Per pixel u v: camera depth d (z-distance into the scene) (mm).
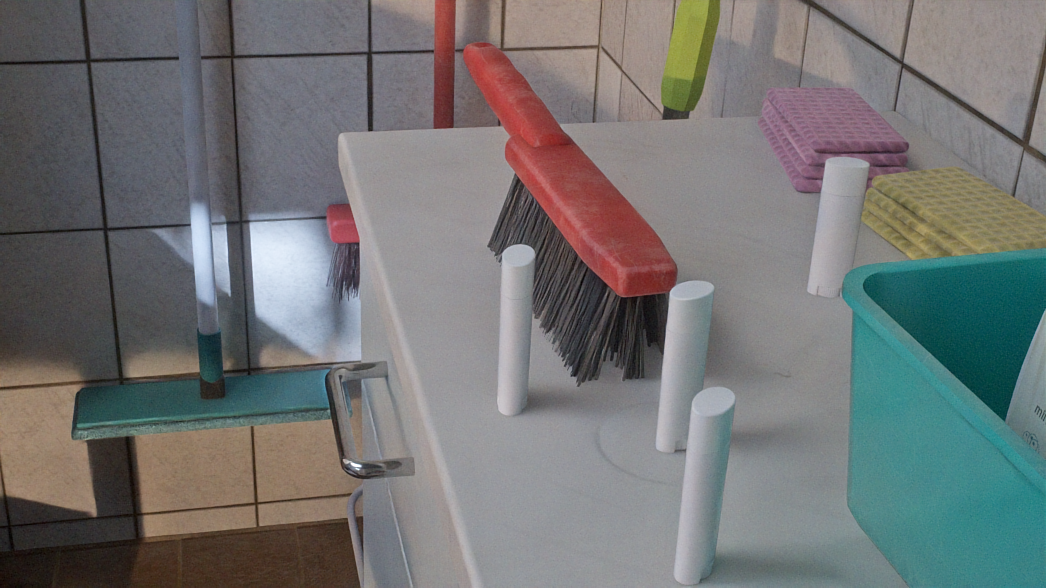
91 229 1633
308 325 1751
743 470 551
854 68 1020
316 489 1865
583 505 526
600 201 634
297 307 1736
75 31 1525
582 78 1681
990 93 845
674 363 541
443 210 770
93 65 1546
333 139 1647
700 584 486
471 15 1615
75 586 1751
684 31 1053
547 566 492
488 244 727
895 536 486
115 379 1727
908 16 939
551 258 653
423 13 1602
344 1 1575
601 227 610
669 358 541
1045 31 787
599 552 500
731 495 536
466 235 741
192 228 1587
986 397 534
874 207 765
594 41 1663
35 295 1653
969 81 868
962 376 527
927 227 723
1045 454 448
